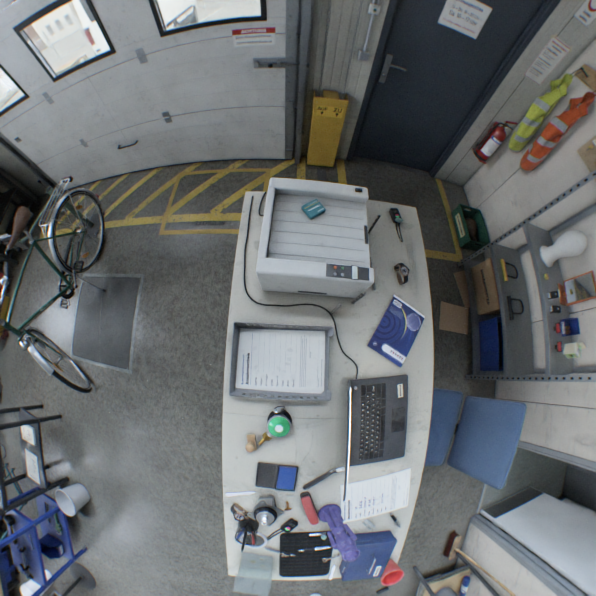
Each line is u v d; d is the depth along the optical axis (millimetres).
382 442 704
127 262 1687
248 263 879
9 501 633
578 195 646
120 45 658
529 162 918
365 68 1020
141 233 1753
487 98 909
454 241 1782
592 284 580
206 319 1586
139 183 1900
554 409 780
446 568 949
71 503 987
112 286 1635
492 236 1612
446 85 986
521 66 567
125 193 1873
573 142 575
